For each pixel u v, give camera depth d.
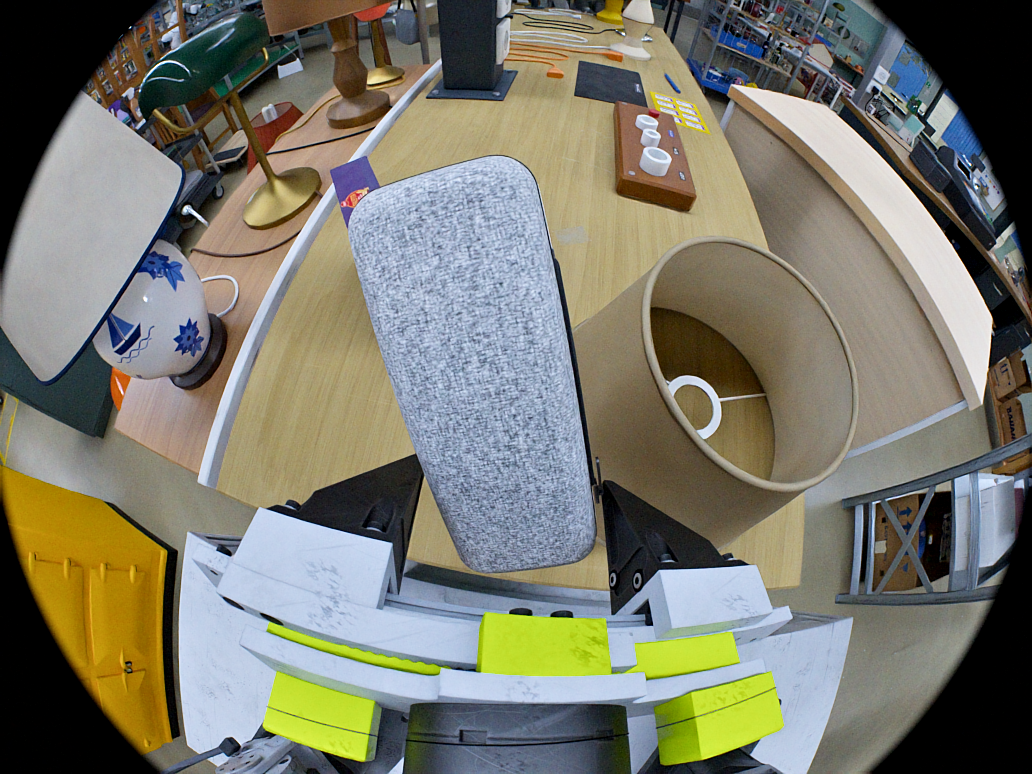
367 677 0.061
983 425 1.295
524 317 0.107
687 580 0.098
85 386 0.935
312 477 0.309
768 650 0.263
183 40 0.890
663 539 0.121
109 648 0.449
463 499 0.132
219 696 0.215
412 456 0.151
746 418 0.345
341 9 0.355
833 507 1.125
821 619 0.295
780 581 0.281
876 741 0.576
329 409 0.334
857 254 0.561
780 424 0.322
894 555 0.798
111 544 0.621
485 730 0.053
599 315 0.284
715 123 0.589
